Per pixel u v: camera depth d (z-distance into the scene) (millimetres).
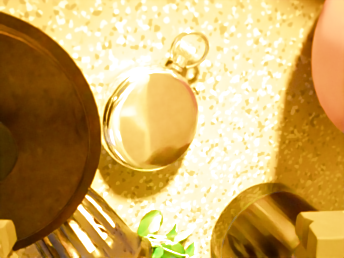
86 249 256
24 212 185
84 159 187
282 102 315
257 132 318
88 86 184
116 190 298
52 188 185
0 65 166
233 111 304
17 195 182
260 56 294
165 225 323
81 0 242
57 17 242
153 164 278
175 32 268
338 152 353
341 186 370
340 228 114
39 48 170
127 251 269
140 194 305
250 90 302
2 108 170
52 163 182
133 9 254
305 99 321
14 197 181
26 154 178
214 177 321
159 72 260
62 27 245
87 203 257
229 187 330
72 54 252
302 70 310
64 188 187
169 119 271
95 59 258
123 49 261
